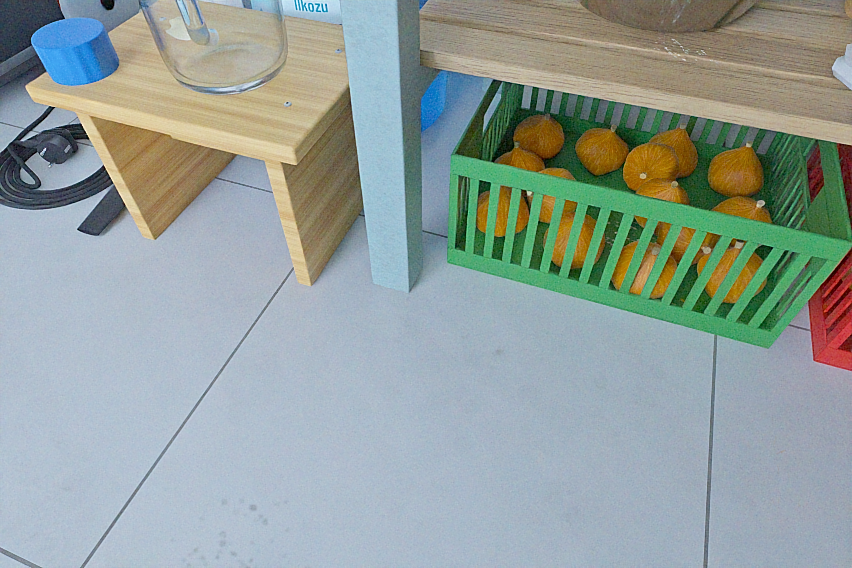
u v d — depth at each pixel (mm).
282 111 484
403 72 421
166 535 449
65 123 824
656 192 635
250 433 505
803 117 388
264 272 631
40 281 624
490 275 627
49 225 683
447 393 531
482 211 629
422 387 535
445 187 726
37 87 512
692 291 542
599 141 704
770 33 468
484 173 527
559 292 608
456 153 530
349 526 452
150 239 666
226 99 497
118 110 491
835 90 409
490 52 448
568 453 492
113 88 510
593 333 575
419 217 567
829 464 484
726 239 486
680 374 543
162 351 563
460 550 440
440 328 580
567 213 619
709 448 494
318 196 574
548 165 748
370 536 447
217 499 467
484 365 550
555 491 470
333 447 496
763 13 491
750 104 398
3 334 577
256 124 472
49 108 839
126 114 491
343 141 595
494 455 491
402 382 539
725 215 470
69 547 443
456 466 484
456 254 622
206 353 561
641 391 531
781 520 454
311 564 434
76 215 694
